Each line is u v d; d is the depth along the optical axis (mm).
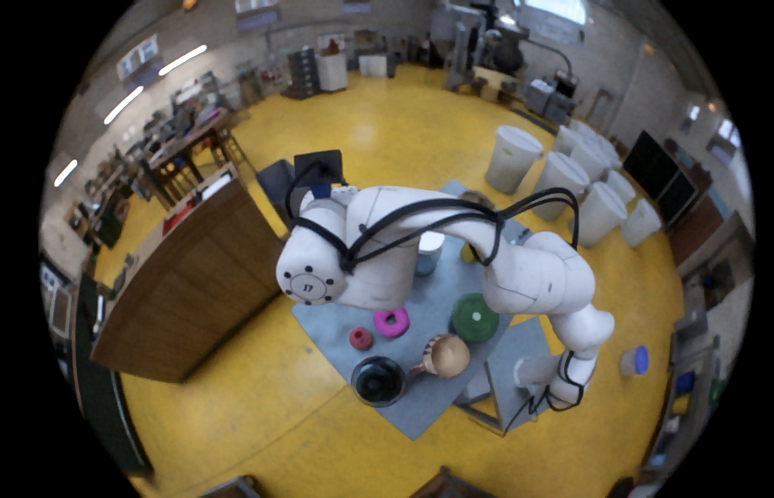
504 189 2151
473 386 943
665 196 2076
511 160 1816
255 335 1267
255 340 1245
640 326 1165
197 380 941
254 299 1265
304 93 4147
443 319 589
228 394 956
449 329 571
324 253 182
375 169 2343
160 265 553
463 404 940
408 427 411
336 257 193
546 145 3174
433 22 3150
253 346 1216
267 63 4299
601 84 4082
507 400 533
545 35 4355
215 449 617
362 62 5226
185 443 509
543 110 4035
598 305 1397
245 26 2762
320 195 275
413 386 479
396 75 5715
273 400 1012
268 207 2001
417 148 2640
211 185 895
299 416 976
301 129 3086
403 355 529
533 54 5592
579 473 467
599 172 1738
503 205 2078
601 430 673
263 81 4762
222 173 960
